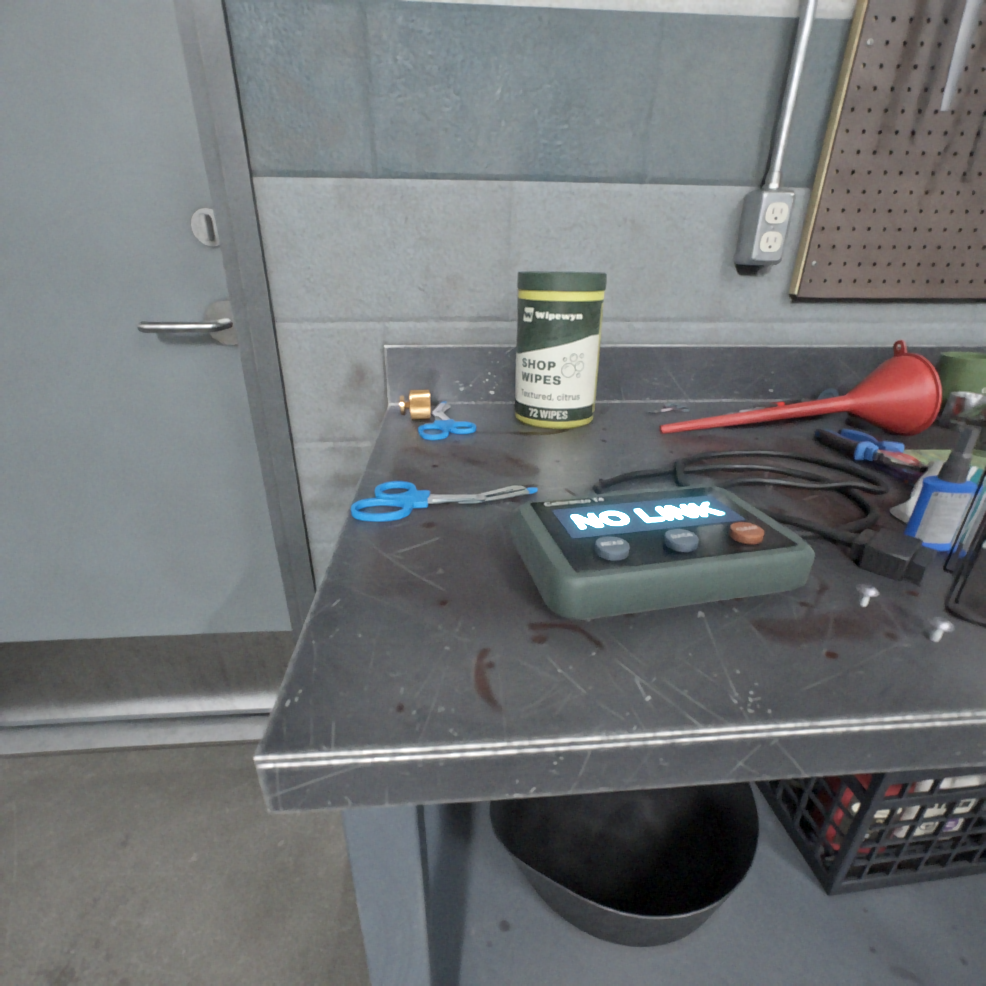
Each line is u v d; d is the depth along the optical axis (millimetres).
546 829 882
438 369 872
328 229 779
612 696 301
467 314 846
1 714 1302
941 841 865
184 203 881
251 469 1088
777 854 851
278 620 1251
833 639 347
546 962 717
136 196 872
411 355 859
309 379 869
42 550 1127
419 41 695
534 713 289
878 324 907
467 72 713
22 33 776
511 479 596
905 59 727
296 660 325
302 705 293
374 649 336
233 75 686
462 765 275
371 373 873
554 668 322
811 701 298
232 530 1143
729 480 576
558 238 809
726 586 374
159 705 1330
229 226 763
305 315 827
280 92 706
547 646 340
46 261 901
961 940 747
